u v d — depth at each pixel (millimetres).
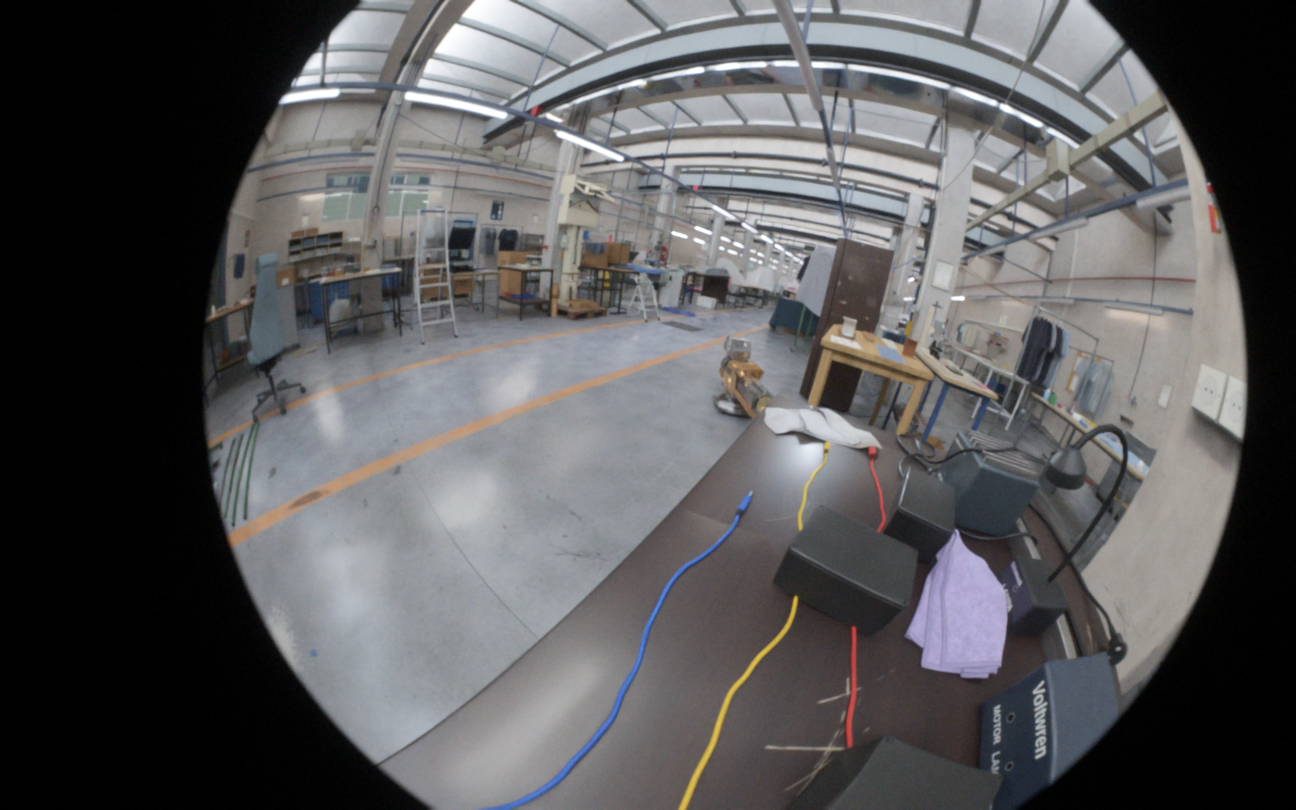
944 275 2775
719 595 234
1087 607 135
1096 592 194
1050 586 156
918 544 288
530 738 73
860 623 201
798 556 229
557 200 4763
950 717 97
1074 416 1487
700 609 217
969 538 323
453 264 2949
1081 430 1324
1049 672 58
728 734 113
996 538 296
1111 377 2099
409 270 4569
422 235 2940
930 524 277
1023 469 298
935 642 174
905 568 214
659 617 201
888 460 520
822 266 4636
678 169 7496
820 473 451
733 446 484
